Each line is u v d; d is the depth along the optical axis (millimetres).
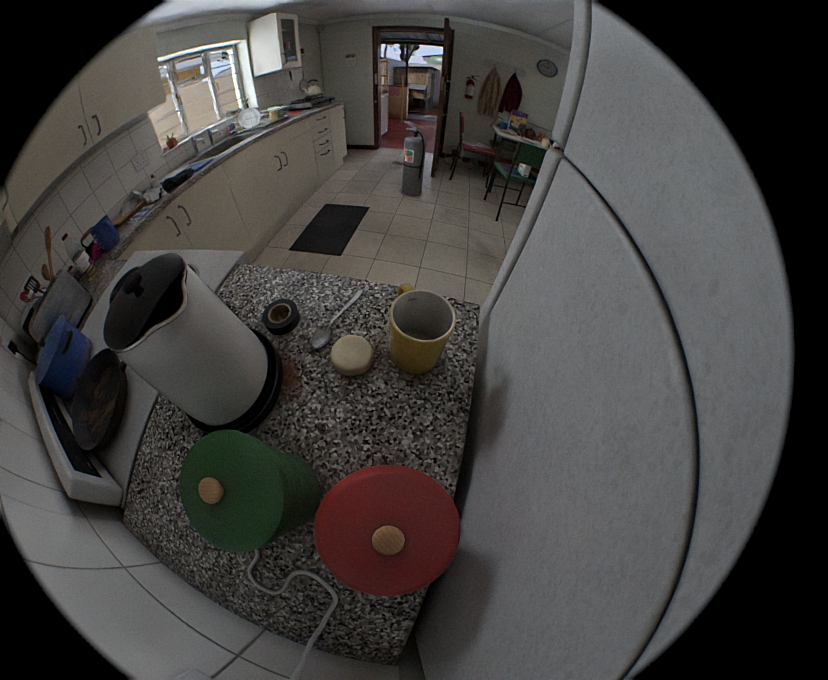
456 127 2455
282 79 1505
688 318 51
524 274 279
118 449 286
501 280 383
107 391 328
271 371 355
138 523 229
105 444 270
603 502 80
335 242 1878
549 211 210
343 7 766
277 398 347
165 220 872
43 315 265
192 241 1110
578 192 147
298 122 1516
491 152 2050
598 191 120
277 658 123
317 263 1770
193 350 202
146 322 158
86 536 108
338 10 836
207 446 179
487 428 303
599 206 120
